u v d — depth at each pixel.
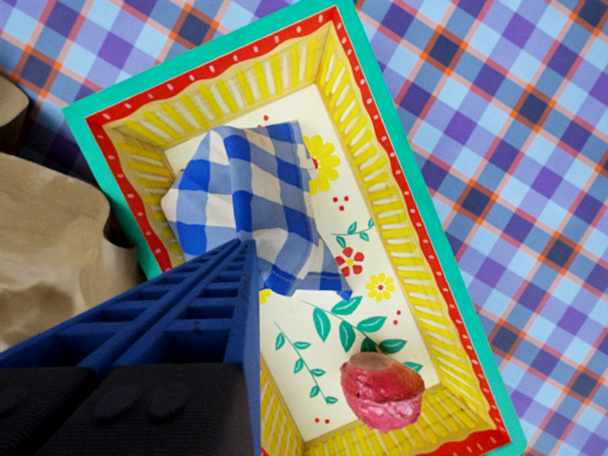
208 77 0.159
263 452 0.178
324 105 0.204
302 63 0.179
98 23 0.196
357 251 0.214
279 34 0.153
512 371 0.230
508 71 0.209
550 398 0.233
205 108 0.181
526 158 0.215
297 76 0.189
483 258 0.221
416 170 0.159
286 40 0.158
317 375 0.221
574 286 0.225
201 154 0.163
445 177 0.214
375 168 0.181
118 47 0.198
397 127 0.156
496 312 0.225
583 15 0.207
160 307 0.051
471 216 0.217
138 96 0.152
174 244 0.177
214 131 0.158
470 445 0.183
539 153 0.215
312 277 0.160
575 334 0.229
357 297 0.217
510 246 0.220
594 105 0.213
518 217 0.219
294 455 0.207
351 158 0.202
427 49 0.206
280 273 0.126
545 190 0.218
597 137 0.215
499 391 0.172
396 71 0.206
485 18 0.205
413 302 0.210
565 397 0.233
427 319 0.203
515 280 0.223
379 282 0.217
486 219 0.218
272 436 0.193
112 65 0.199
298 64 0.179
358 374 0.174
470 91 0.209
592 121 0.214
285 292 0.135
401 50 0.205
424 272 0.182
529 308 0.225
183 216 0.161
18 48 0.196
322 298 0.216
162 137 0.189
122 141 0.170
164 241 0.170
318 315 0.217
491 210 0.217
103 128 0.160
